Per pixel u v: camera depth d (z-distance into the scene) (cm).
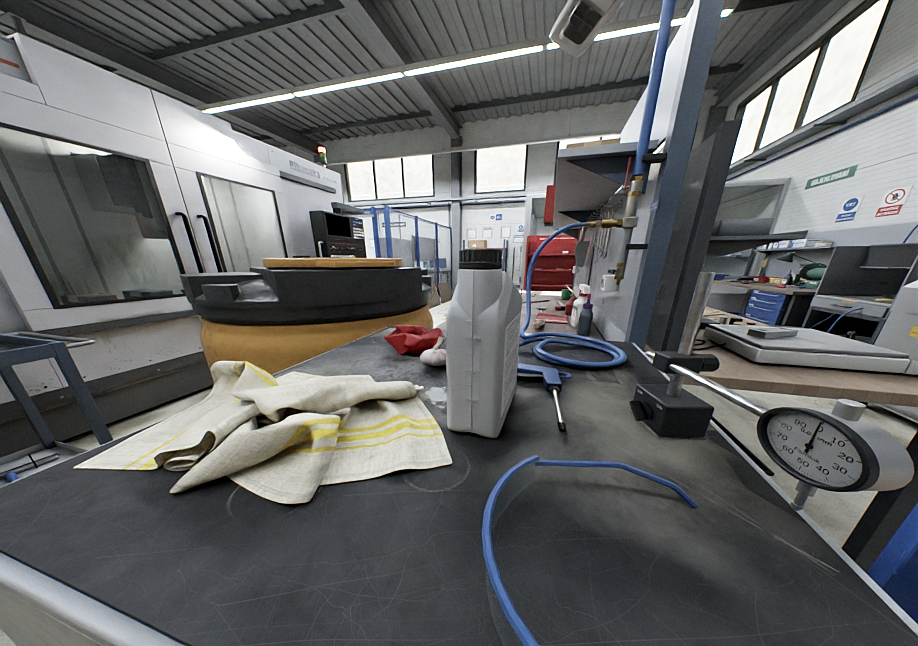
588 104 585.8
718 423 115.1
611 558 19.3
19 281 131.0
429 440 31.6
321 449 26.0
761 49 416.3
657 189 65.3
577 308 122.1
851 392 66.1
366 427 34.2
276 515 22.6
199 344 207.9
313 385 36.7
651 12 367.8
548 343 68.9
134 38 409.6
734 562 19.1
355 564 19.0
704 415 30.8
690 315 30.1
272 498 23.8
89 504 23.7
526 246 457.1
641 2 353.5
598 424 35.0
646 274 69.6
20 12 333.5
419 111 607.0
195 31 396.5
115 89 153.3
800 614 16.3
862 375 73.4
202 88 506.8
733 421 177.5
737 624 15.8
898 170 249.3
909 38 251.0
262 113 619.8
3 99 123.0
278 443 26.4
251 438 25.8
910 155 241.8
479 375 29.6
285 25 373.6
